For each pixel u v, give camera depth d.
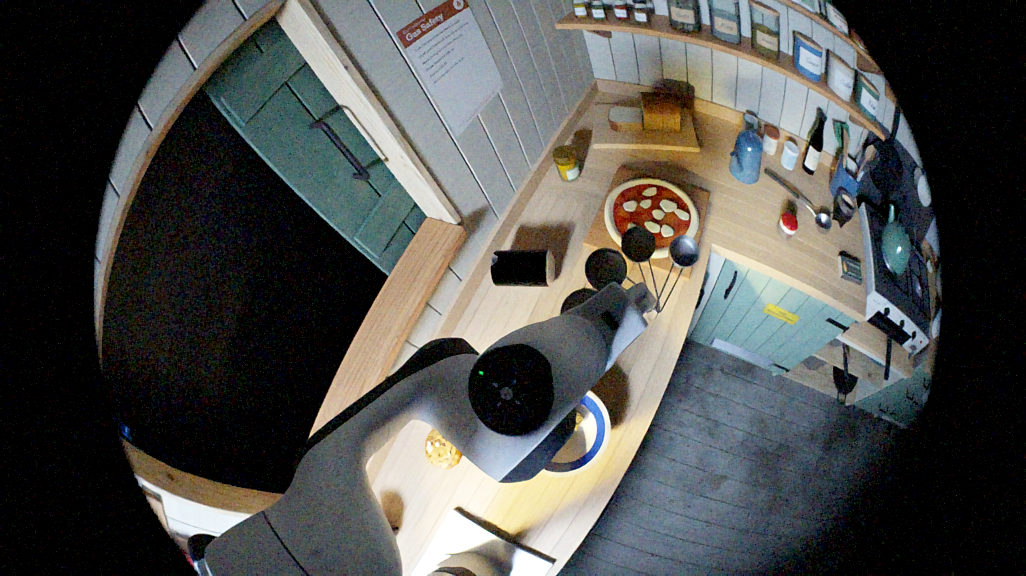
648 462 1.345
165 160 0.447
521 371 0.246
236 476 1.980
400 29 0.431
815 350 0.850
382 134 0.541
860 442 0.808
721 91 0.848
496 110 0.753
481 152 0.769
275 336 1.145
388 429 0.279
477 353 0.370
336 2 0.295
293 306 1.202
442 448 0.742
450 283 0.843
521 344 0.257
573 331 0.306
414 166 0.612
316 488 0.165
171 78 0.108
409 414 0.312
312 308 1.299
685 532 1.106
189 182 0.595
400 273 0.764
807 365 1.108
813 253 0.654
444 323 0.846
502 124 0.793
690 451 1.298
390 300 0.740
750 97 0.781
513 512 0.647
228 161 0.729
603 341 0.351
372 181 0.659
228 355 0.931
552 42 0.821
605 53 0.987
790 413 1.160
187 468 1.494
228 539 0.083
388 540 0.165
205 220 0.721
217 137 0.639
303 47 0.343
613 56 0.983
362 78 0.427
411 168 0.620
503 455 0.279
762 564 0.790
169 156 0.460
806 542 0.698
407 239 0.813
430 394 0.321
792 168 0.765
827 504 0.758
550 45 0.820
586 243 0.872
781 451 1.094
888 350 0.471
